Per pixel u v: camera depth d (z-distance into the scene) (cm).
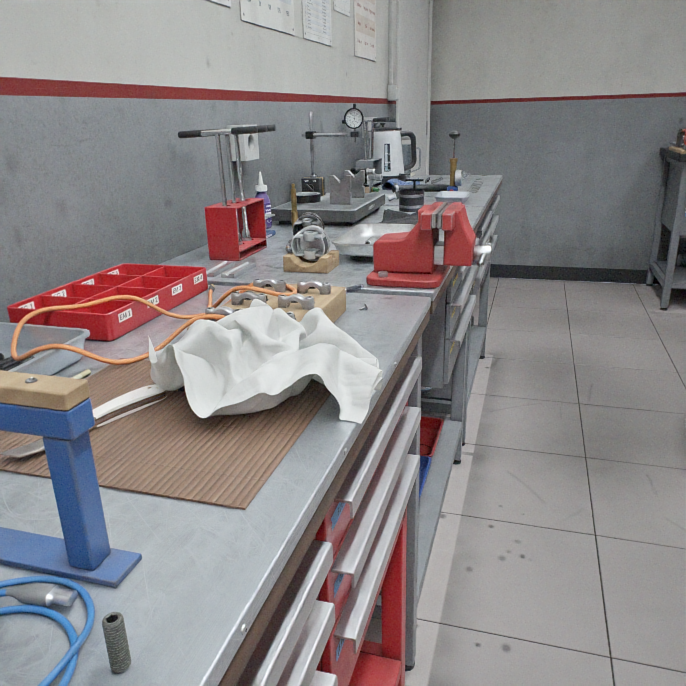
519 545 178.8
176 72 132.9
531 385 281.4
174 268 110.8
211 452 56.4
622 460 220.1
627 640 146.3
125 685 33.8
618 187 419.1
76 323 86.1
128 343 85.0
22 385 38.1
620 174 416.1
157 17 125.1
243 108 163.9
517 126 424.0
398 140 260.9
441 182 263.9
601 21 390.5
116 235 117.8
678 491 201.7
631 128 405.4
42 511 49.0
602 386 278.4
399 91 316.1
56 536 46.0
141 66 121.3
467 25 412.2
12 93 92.4
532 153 427.0
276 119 184.9
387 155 260.0
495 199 272.9
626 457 221.9
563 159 422.8
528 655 142.9
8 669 35.0
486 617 153.9
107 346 84.1
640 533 182.4
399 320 91.4
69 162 104.6
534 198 436.4
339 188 174.1
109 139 113.9
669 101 394.5
